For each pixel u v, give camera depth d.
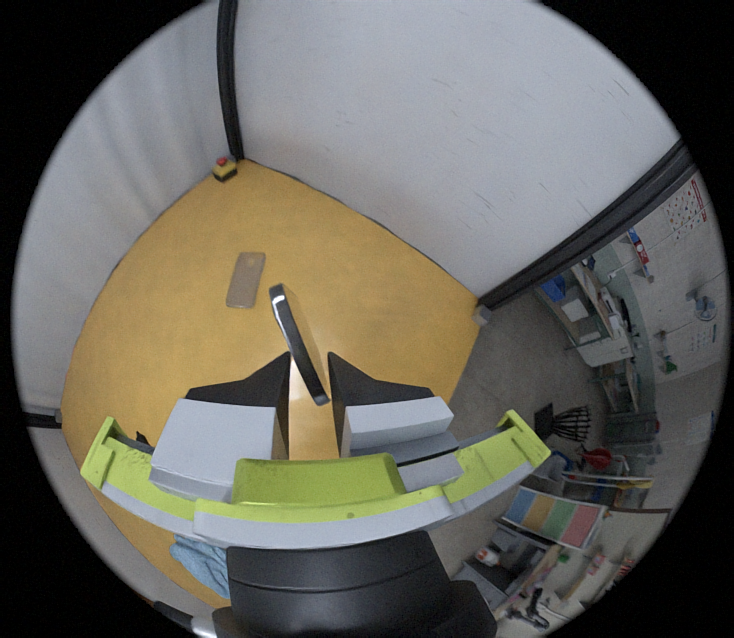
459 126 0.234
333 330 0.435
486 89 0.147
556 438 1.495
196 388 0.057
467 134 0.240
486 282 0.494
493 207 0.333
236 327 0.387
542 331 1.862
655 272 0.684
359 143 0.361
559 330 1.975
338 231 0.518
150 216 0.370
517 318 1.801
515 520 0.956
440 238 0.482
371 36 0.116
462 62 0.121
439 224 0.450
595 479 1.418
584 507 0.493
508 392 1.516
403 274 0.518
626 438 1.278
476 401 1.425
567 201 0.213
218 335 0.372
